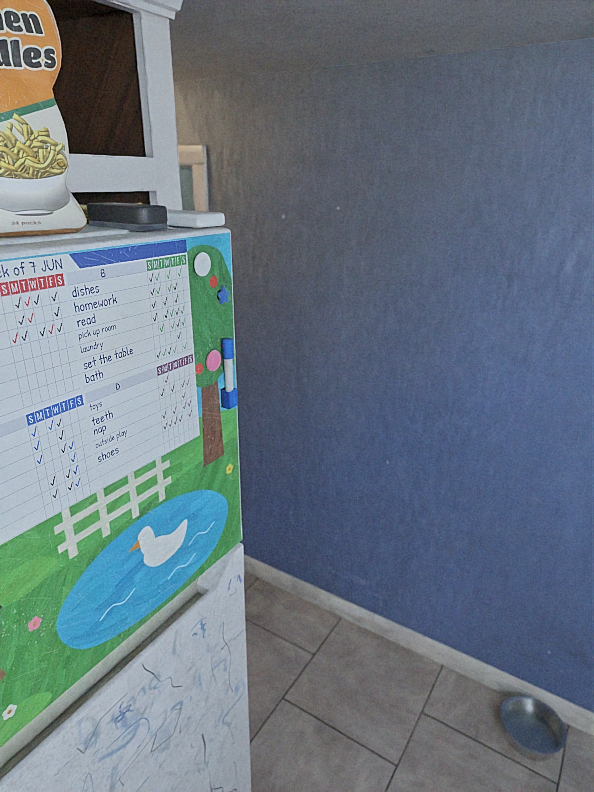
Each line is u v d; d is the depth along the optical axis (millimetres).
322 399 2070
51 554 630
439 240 1636
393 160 1634
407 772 1768
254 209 1958
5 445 549
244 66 1665
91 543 679
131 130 980
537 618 1875
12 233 607
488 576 1926
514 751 1837
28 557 604
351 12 1106
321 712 1960
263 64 1632
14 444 558
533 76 1377
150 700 856
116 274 620
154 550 784
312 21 1173
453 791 1716
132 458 704
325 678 2092
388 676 2104
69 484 628
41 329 555
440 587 2056
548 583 1809
